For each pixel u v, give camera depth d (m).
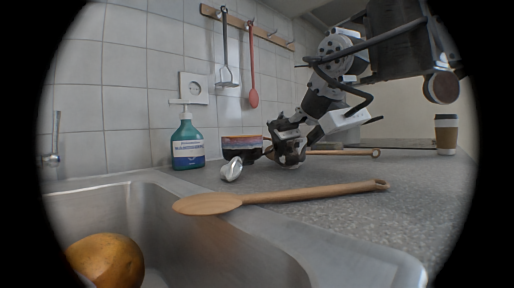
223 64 0.610
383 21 0.179
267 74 0.755
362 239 0.131
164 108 0.485
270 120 0.320
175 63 0.501
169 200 0.280
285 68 0.836
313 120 0.313
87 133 0.368
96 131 0.381
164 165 0.488
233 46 0.636
